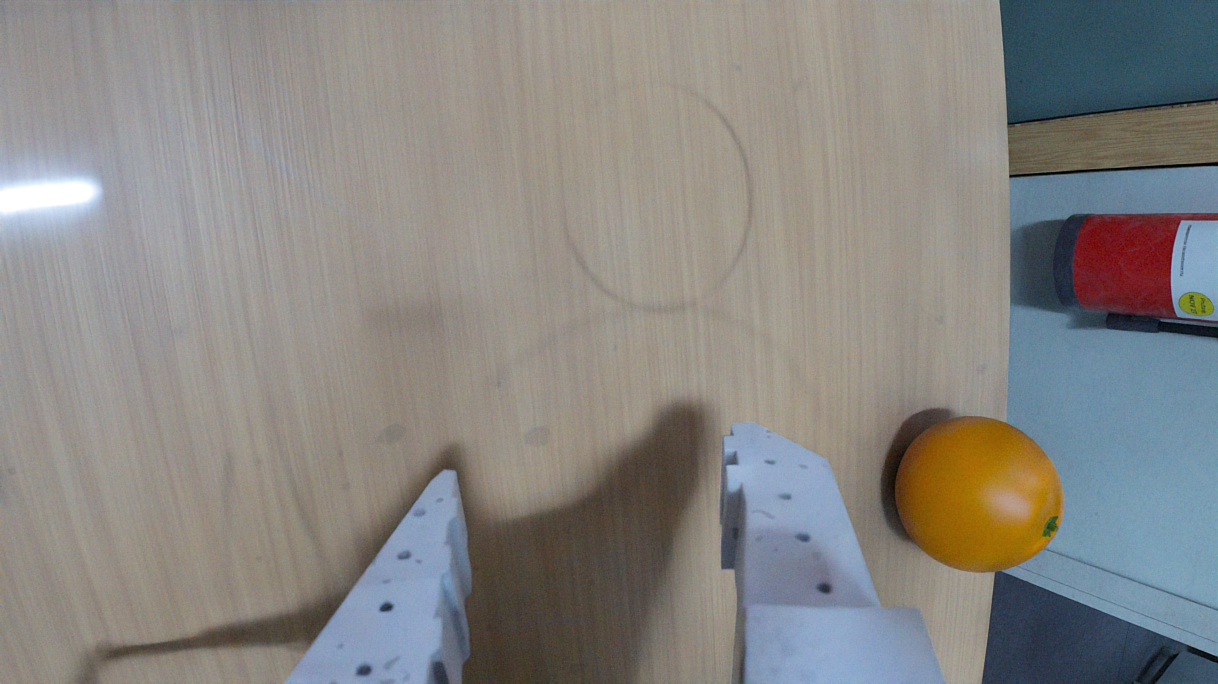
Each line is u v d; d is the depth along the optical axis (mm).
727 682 185
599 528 156
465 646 91
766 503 92
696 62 153
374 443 129
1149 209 941
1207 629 918
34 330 98
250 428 117
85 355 102
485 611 145
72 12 94
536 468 146
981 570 180
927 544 185
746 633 58
